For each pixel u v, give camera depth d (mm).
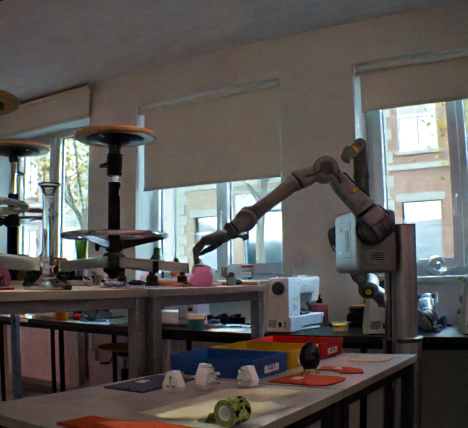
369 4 3422
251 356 1946
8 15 3426
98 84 4818
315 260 3709
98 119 4781
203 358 1796
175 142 4412
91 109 4834
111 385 1599
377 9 3489
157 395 1495
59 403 1359
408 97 3520
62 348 3956
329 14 3585
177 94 4374
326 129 3736
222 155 4192
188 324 3407
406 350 2330
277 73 3950
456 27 3333
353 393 1590
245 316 4097
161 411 1304
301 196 3793
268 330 3153
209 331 3307
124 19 3614
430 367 3274
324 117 3749
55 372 4735
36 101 5131
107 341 4551
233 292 2281
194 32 3866
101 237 2680
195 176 4299
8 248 2771
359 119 3715
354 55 3670
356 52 3664
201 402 1406
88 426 1122
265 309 3173
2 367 4294
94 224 4708
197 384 1569
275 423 1221
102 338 4580
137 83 4591
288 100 3892
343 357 2143
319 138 3757
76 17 3540
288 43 3923
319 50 3800
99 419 1200
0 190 5437
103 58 4288
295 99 3866
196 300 2105
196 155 4305
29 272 2088
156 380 1693
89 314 4468
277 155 3966
